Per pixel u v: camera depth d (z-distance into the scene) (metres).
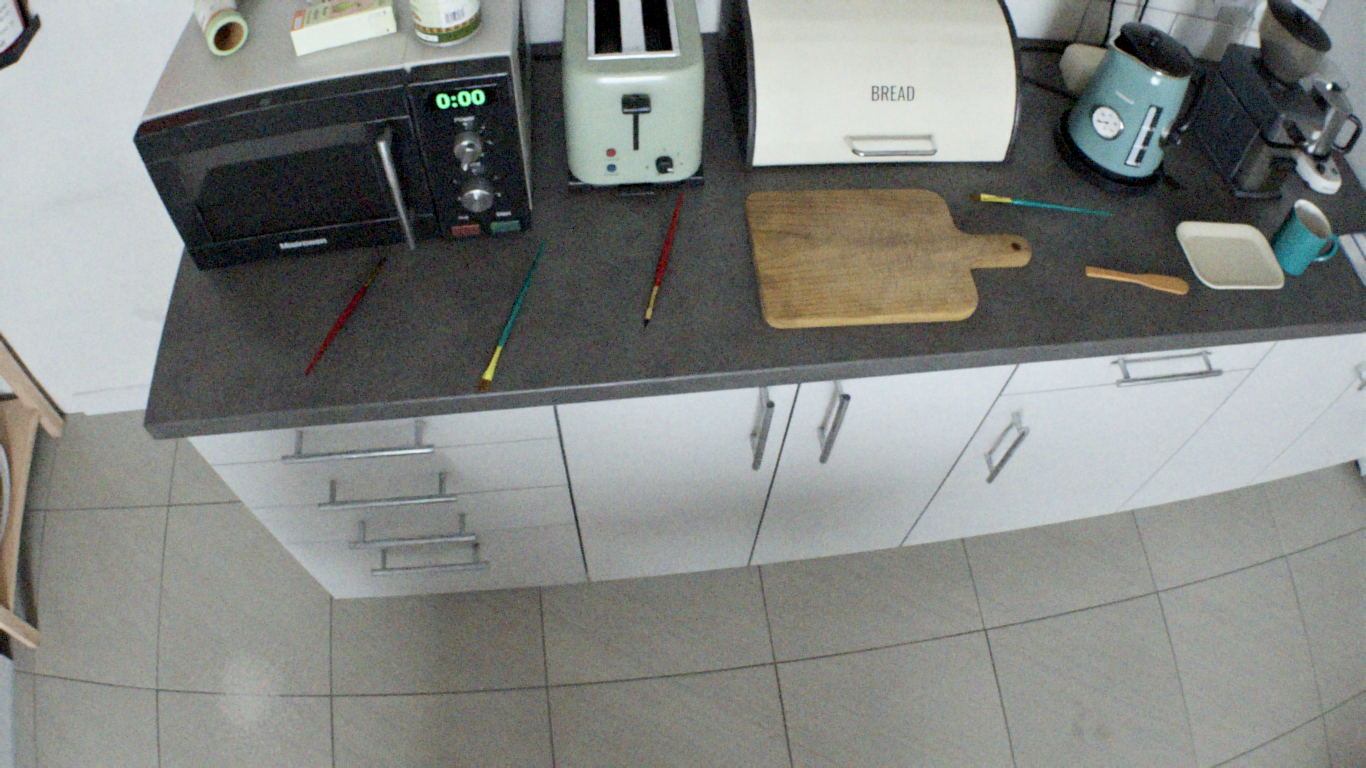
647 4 1.082
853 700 1.663
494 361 0.955
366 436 1.061
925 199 1.097
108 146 1.228
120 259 1.476
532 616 1.727
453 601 1.732
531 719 1.616
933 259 1.045
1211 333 1.037
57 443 1.846
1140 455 1.470
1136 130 1.071
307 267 1.023
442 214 0.995
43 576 1.650
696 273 1.038
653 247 1.056
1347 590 1.783
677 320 1.002
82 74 1.074
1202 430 1.422
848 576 1.800
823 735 1.624
